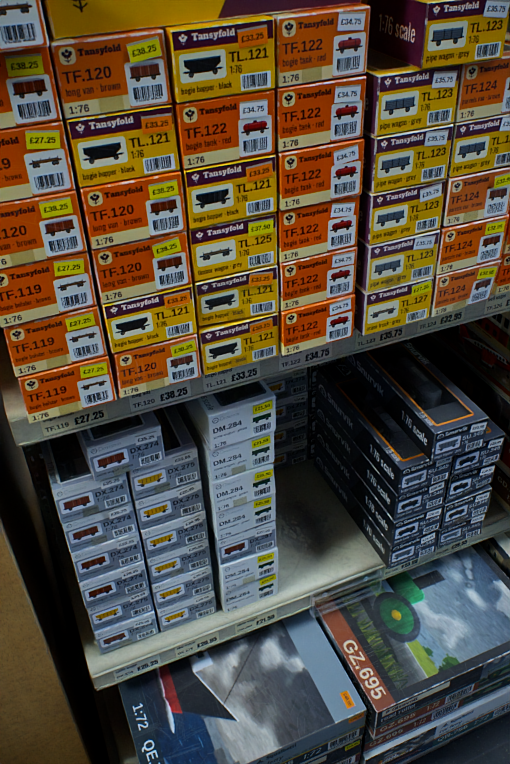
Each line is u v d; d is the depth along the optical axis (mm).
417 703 868
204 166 500
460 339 969
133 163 477
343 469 954
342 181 547
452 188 589
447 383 841
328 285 600
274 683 871
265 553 819
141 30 441
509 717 1216
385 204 573
